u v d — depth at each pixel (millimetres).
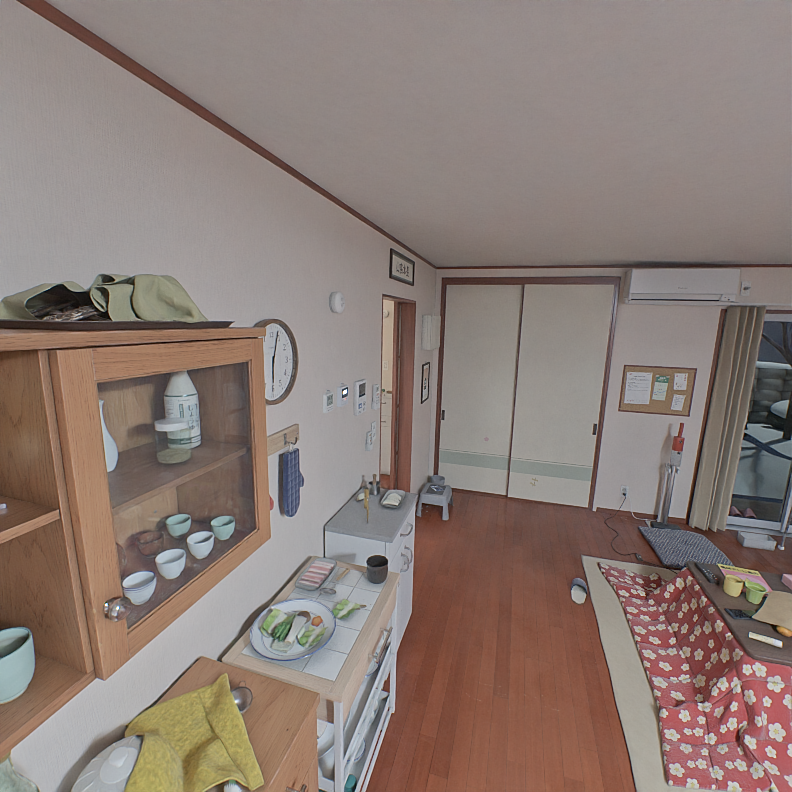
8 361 525
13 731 507
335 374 1993
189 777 836
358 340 2248
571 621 2545
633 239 2551
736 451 3526
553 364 3957
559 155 1312
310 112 1075
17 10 657
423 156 1352
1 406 545
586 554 3300
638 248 2841
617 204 1824
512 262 3679
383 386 5085
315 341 1769
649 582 2903
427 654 2270
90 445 560
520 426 4153
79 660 596
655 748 1757
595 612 2612
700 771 1646
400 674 2136
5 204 670
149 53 834
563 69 862
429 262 3763
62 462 544
